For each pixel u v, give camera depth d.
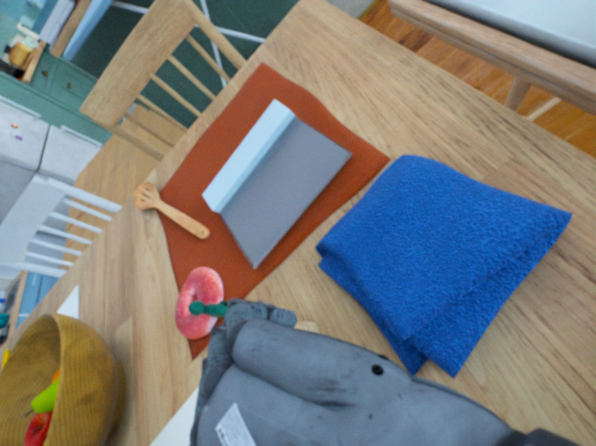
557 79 0.215
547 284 0.188
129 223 0.605
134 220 0.595
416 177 0.237
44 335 0.453
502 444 0.062
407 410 0.070
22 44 2.737
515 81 0.539
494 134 0.237
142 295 0.482
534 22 0.244
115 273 0.568
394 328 0.212
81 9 1.398
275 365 0.089
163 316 0.428
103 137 2.796
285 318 0.159
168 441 0.340
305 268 0.305
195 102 1.974
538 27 0.222
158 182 0.586
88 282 0.632
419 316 0.204
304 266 0.307
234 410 0.089
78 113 2.721
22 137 1.933
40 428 0.402
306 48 0.432
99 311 0.556
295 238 0.325
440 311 0.197
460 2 0.274
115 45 1.564
